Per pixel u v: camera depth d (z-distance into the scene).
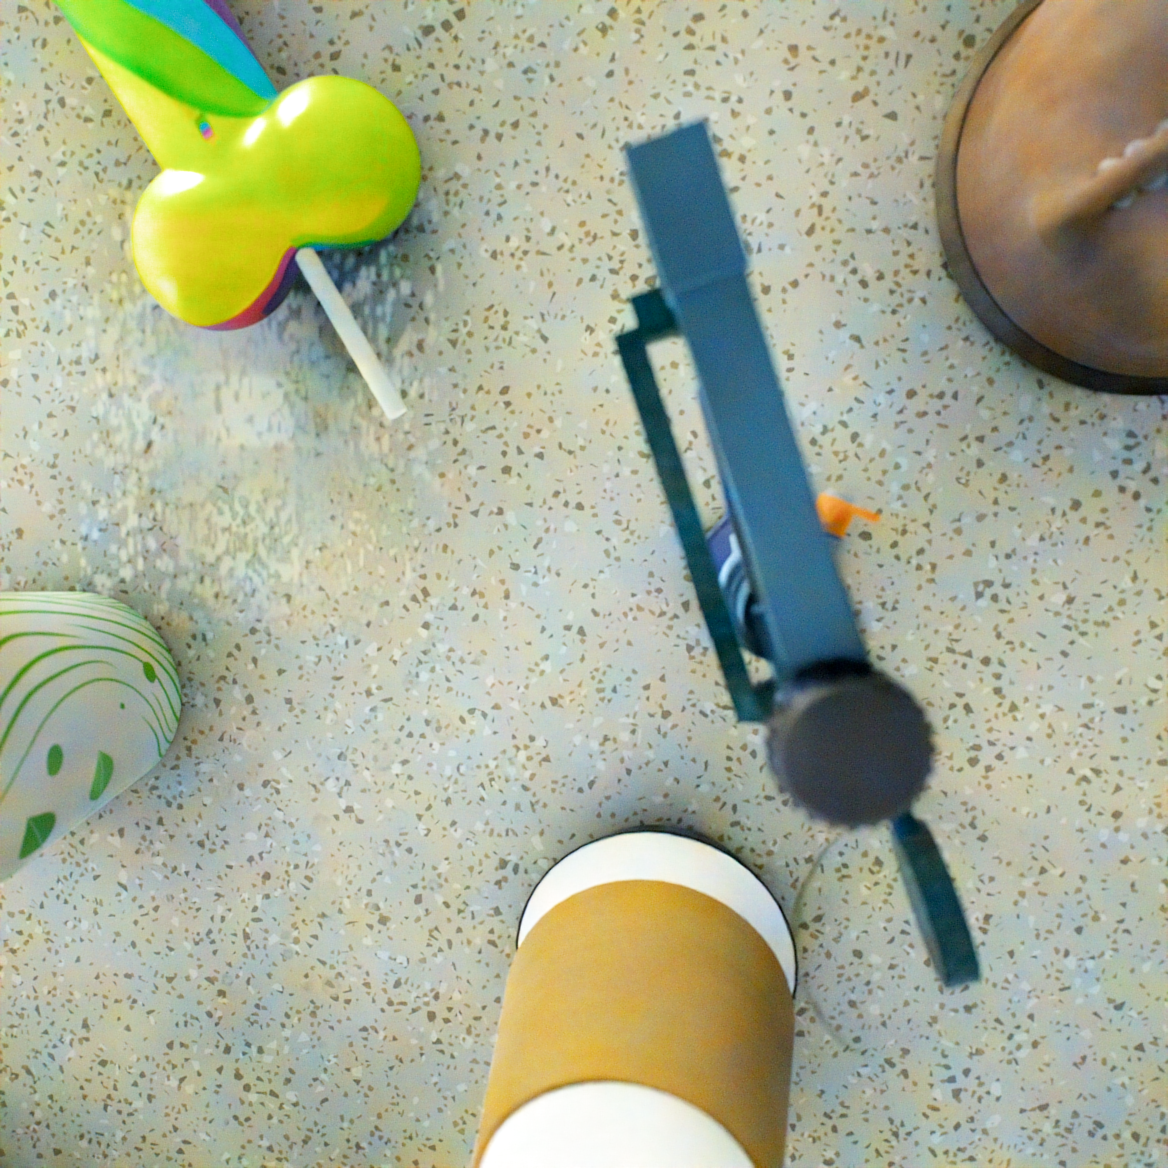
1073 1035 0.234
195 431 0.242
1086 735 0.226
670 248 0.111
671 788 0.239
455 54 0.225
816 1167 0.246
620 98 0.222
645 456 0.231
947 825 0.232
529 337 0.231
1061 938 0.232
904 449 0.223
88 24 0.203
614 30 0.220
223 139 0.200
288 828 0.252
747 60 0.218
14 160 0.240
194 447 0.243
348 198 0.201
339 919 0.254
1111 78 0.153
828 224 0.220
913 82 0.214
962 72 0.213
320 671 0.246
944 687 0.229
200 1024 0.262
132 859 0.259
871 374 0.222
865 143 0.217
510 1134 0.151
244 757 0.252
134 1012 0.264
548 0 0.221
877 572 0.227
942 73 0.213
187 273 0.205
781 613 0.115
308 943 0.256
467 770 0.245
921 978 0.237
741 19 0.217
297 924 0.255
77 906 0.262
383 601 0.242
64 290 0.243
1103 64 0.154
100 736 0.209
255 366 0.239
